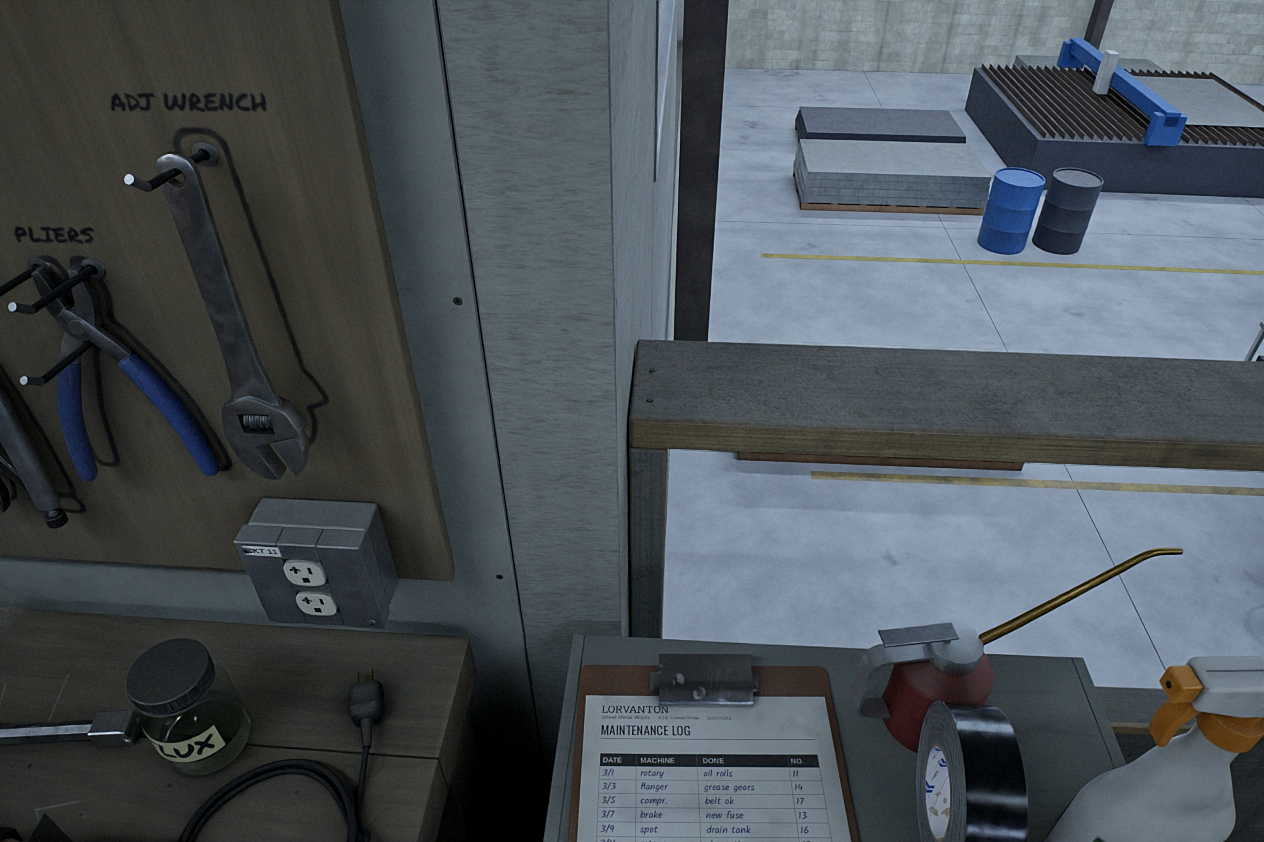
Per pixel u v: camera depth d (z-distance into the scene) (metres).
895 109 12.976
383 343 0.588
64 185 0.524
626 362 0.759
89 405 0.644
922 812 0.644
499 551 0.771
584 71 0.493
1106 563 6.162
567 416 0.663
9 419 0.637
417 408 0.630
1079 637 5.645
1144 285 9.395
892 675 0.705
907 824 0.656
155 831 0.670
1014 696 0.745
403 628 0.857
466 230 0.568
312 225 0.532
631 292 0.796
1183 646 5.575
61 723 0.726
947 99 14.457
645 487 0.846
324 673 0.790
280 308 0.574
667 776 0.685
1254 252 10.039
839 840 0.643
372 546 0.680
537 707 0.935
